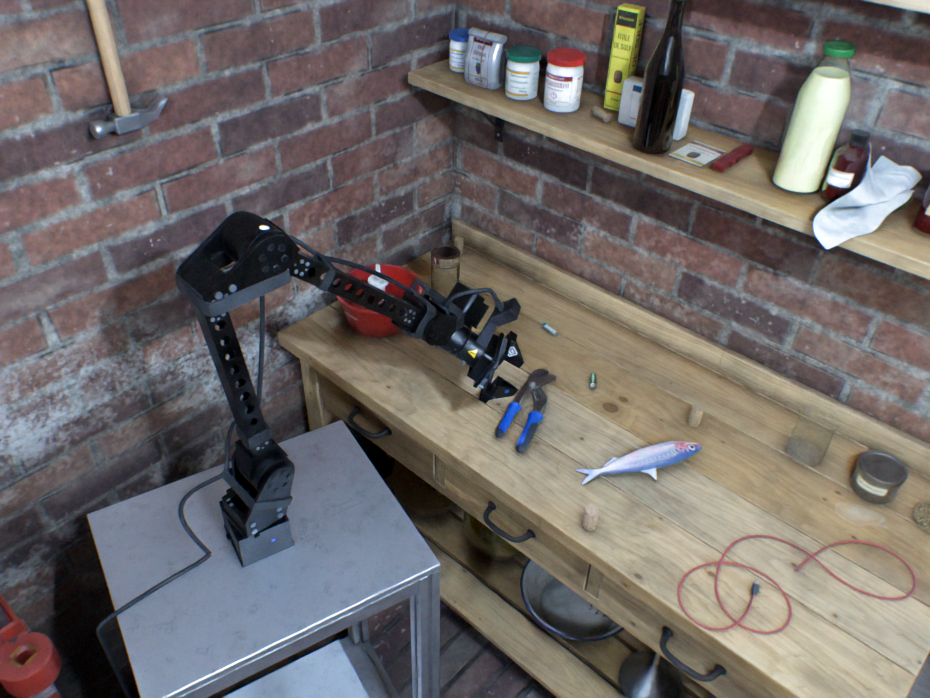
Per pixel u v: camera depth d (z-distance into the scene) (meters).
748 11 1.360
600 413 1.622
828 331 1.532
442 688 2.062
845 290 1.469
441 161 1.998
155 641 1.190
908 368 1.458
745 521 1.415
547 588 2.087
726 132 1.487
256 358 1.825
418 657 1.469
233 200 1.581
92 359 1.505
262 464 1.226
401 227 1.997
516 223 1.975
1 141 1.217
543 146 1.802
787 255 1.515
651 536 1.383
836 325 1.513
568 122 1.518
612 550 1.358
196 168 1.486
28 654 1.406
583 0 1.566
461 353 1.422
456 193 2.076
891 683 1.187
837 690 1.175
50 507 1.587
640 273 1.778
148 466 1.729
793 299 1.549
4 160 1.231
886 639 1.242
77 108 1.277
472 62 1.632
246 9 1.418
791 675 1.191
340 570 1.294
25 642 1.402
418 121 1.874
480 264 2.047
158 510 1.381
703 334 1.735
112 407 1.588
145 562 1.298
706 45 1.436
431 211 2.058
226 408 1.825
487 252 2.065
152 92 1.358
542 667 1.919
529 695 2.053
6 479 1.488
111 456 1.642
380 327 1.765
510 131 1.850
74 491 1.613
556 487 1.465
